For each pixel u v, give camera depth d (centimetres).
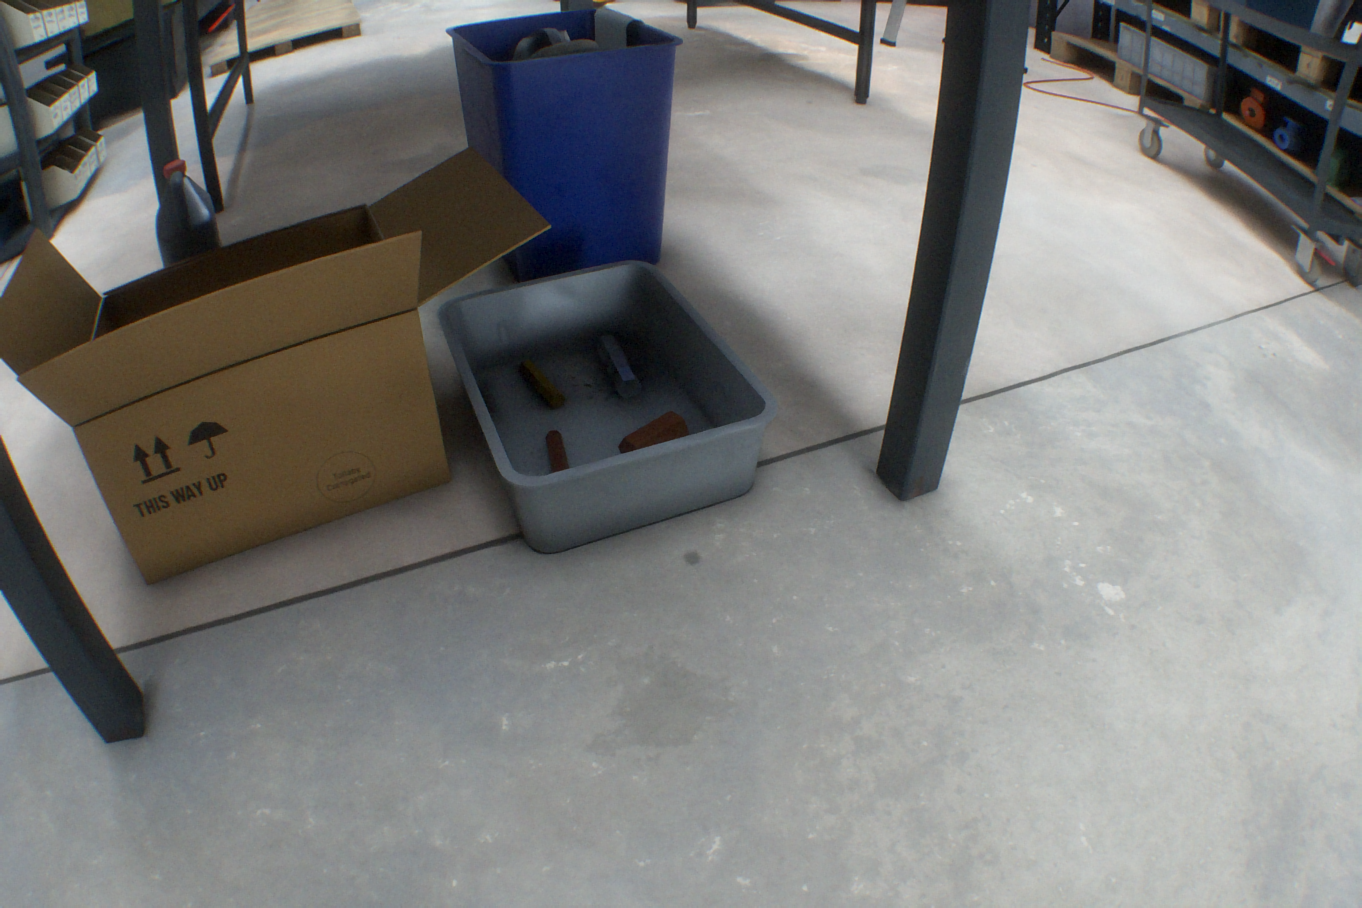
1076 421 111.0
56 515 93.4
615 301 120.6
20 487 53.2
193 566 87.3
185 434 78.0
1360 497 97.8
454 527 94.2
